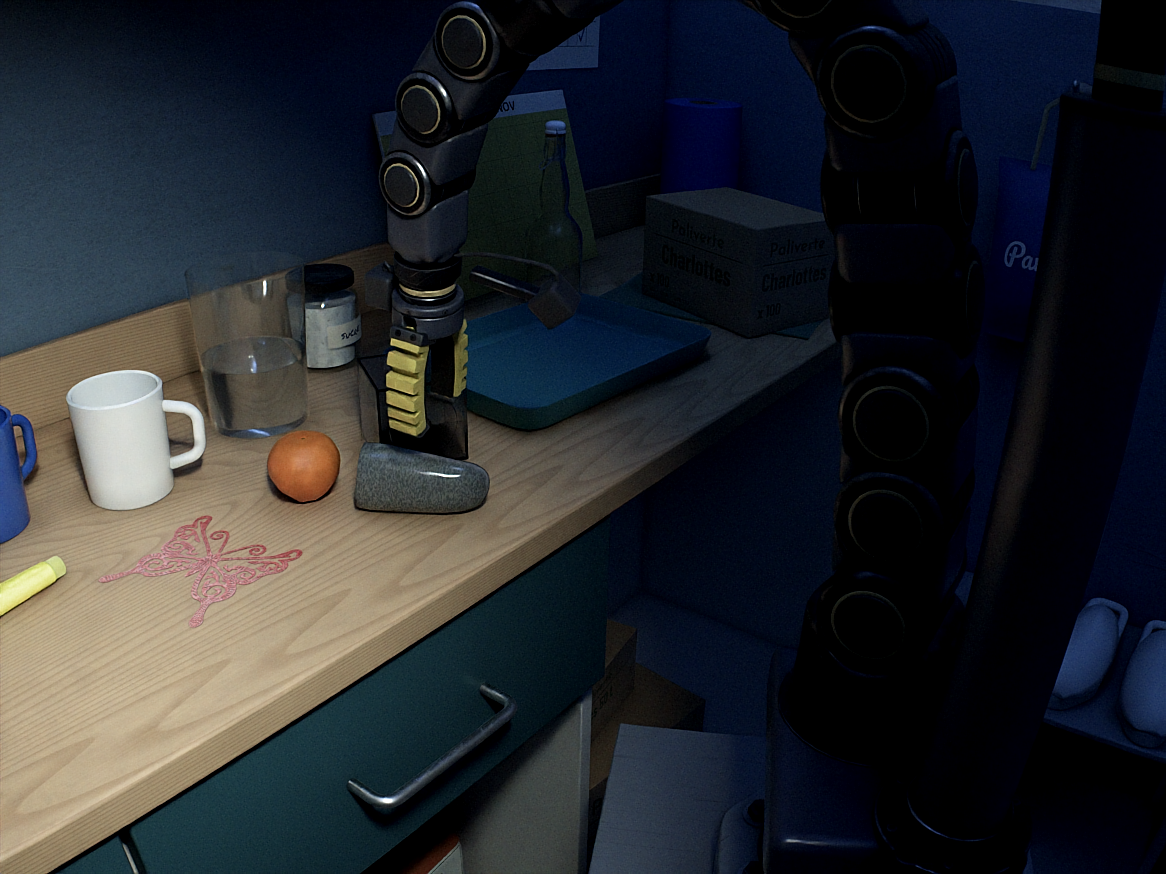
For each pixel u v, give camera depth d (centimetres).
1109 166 32.7
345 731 63.9
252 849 58.9
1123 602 143.5
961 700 43.9
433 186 60.8
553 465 85.1
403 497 75.1
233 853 57.5
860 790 51.9
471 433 90.4
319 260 113.2
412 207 61.8
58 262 86.5
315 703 59.6
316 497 76.9
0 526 68.6
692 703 138.8
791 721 57.1
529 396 98.0
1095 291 34.5
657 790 76.1
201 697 55.7
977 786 44.6
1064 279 35.3
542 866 109.4
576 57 141.6
